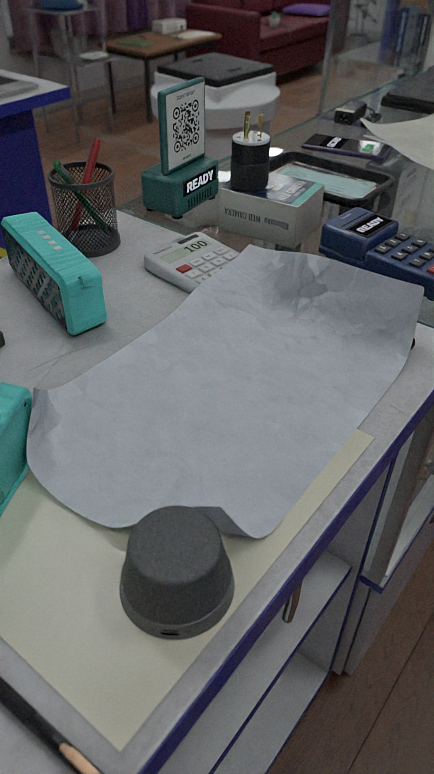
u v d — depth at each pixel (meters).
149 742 0.342
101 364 0.604
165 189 0.845
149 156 3.663
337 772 1.136
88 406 0.557
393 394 0.576
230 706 0.791
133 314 0.679
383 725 1.200
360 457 0.513
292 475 0.493
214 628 0.393
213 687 0.376
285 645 0.855
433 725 1.201
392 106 1.300
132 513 0.459
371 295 0.607
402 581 1.240
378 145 1.096
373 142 1.108
